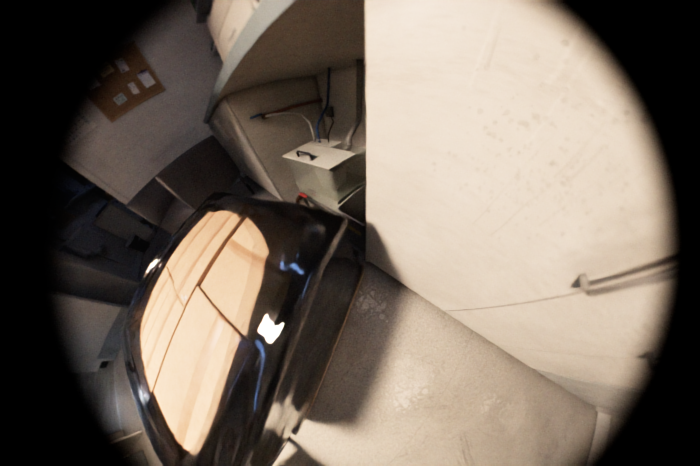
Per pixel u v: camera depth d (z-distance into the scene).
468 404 0.357
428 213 0.231
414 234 0.303
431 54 0.058
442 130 0.116
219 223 0.330
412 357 0.521
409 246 0.353
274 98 0.440
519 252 0.143
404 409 0.394
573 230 0.067
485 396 0.358
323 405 0.414
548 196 0.076
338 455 0.275
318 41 0.125
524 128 0.059
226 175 0.804
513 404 0.289
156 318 0.166
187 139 0.671
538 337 0.195
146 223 1.004
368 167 0.237
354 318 0.632
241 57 0.098
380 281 0.723
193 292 0.220
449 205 0.189
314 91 0.557
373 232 0.425
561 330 0.128
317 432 0.338
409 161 0.178
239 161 0.970
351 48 0.178
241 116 0.387
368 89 0.119
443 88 0.079
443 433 0.300
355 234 0.690
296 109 0.569
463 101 0.079
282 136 0.625
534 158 0.068
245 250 0.285
